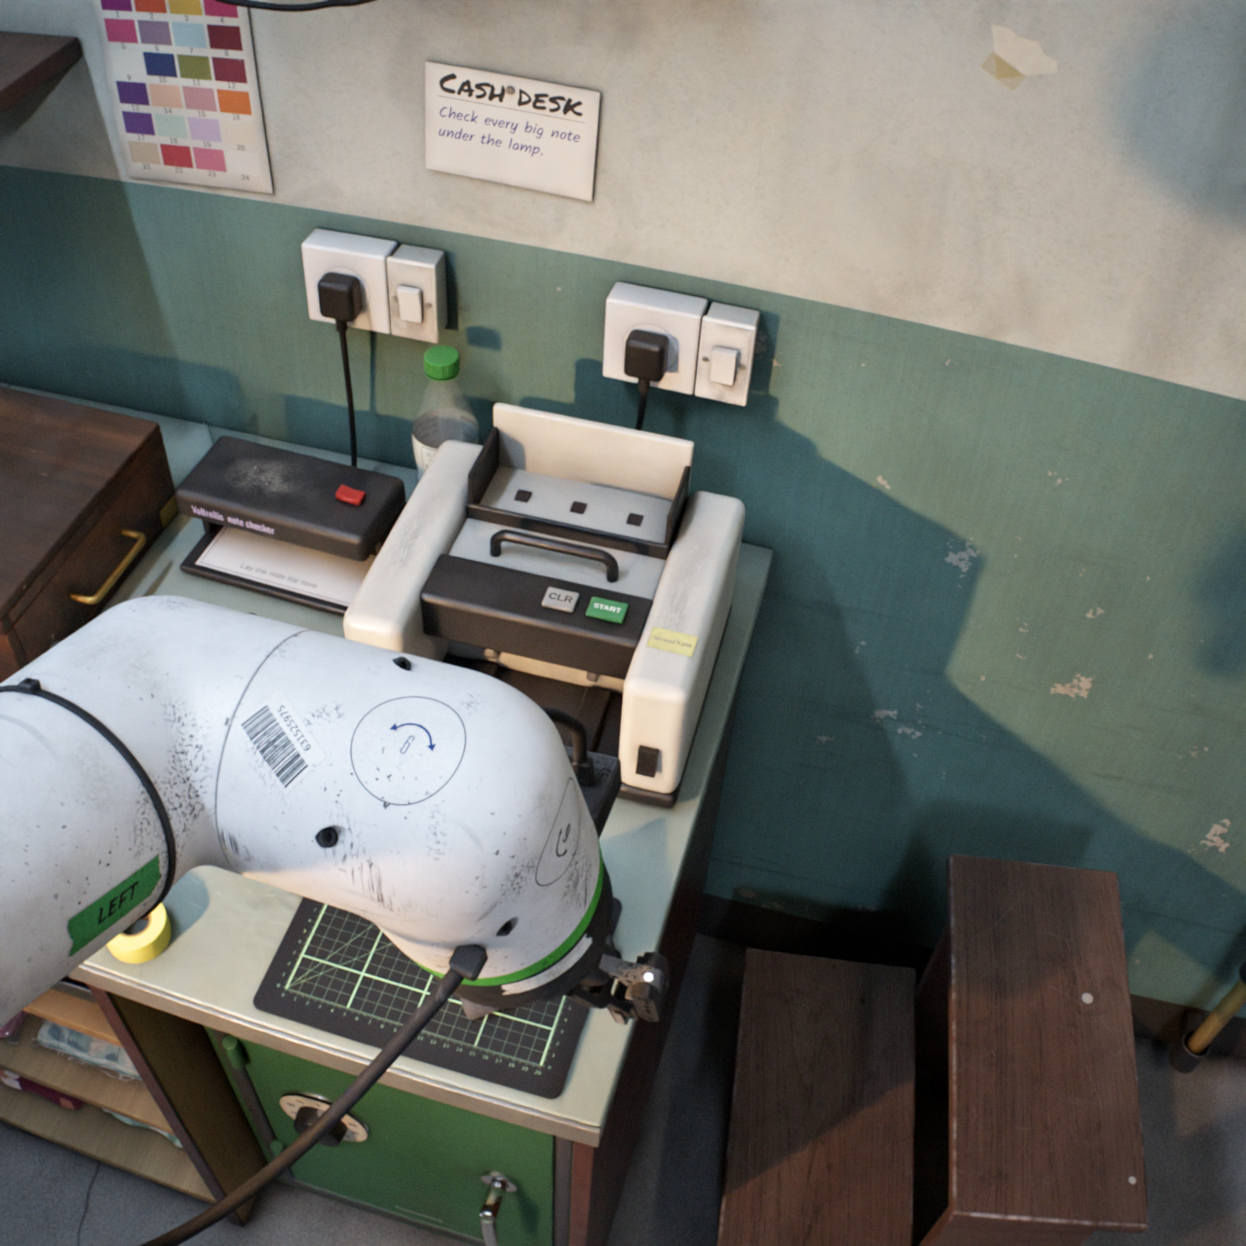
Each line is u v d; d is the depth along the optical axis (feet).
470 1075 3.032
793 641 4.631
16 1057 4.451
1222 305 3.313
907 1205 4.490
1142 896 5.124
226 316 4.255
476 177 3.637
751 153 3.392
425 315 3.908
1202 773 4.549
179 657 1.638
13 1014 1.376
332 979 3.177
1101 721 4.505
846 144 3.302
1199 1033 5.366
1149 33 2.877
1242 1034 5.647
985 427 3.799
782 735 4.999
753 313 3.709
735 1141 4.637
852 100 3.212
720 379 3.777
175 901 3.302
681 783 3.614
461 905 1.561
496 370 4.131
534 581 3.499
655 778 3.492
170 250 4.115
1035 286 3.438
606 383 4.057
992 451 3.851
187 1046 4.164
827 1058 4.883
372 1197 4.980
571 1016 3.154
